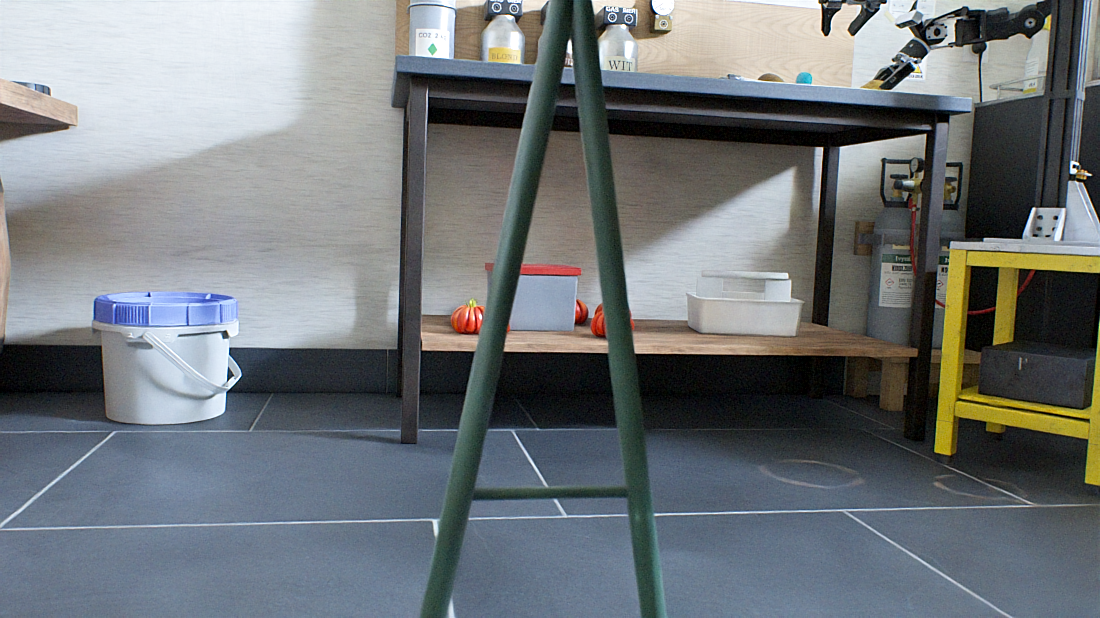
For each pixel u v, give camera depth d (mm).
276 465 1671
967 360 2458
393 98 2163
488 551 1280
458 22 2294
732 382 2581
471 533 1350
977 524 1492
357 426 2008
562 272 2102
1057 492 1704
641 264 2510
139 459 1674
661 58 2402
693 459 1839
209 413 2017
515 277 746
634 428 775
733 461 1836
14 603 1052
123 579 1132
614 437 2003
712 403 2443
